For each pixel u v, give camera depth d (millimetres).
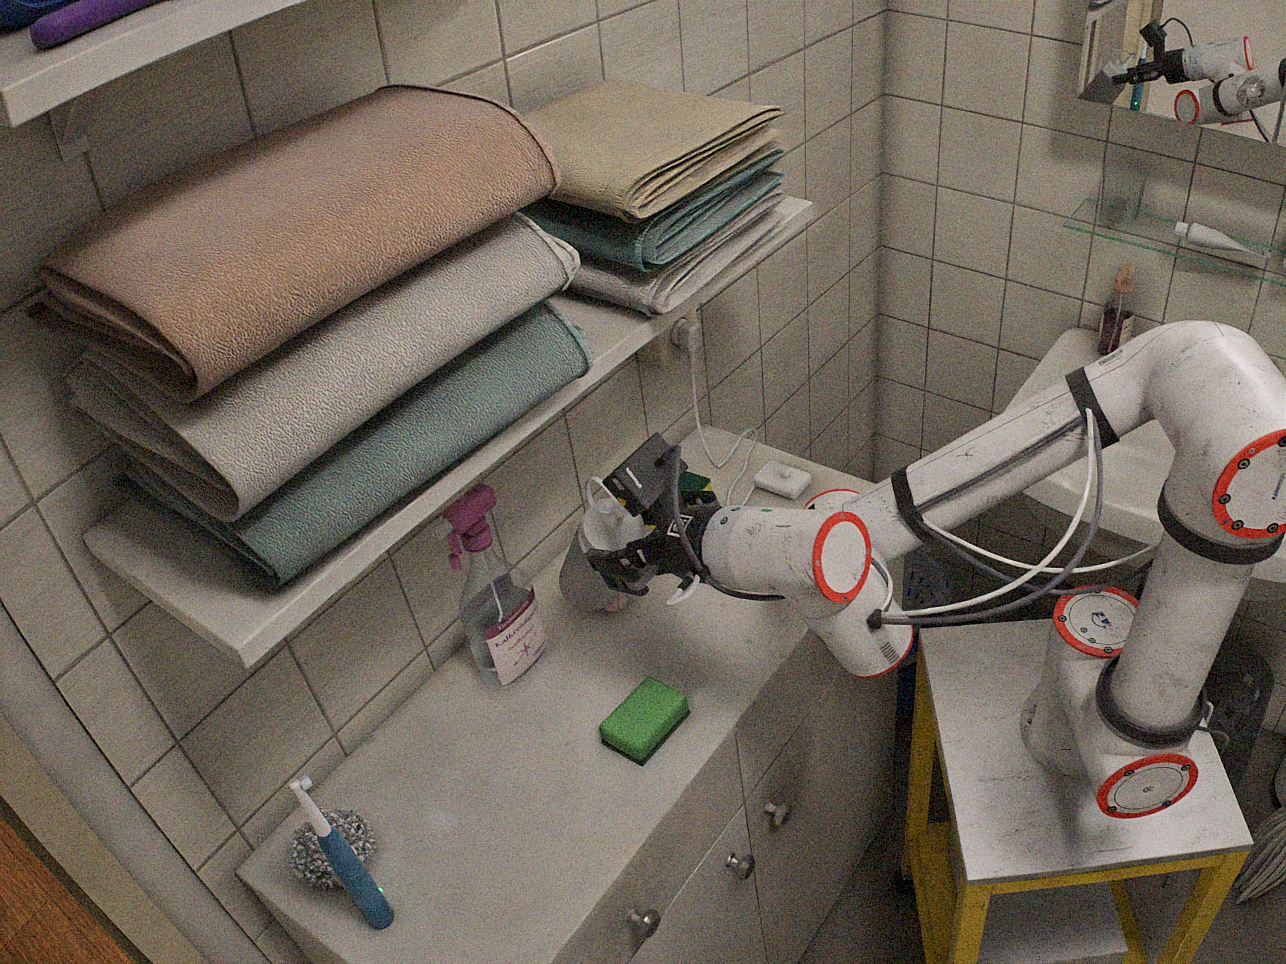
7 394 634
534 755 1124
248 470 599
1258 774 2176
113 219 600
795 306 1763
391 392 698
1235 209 1639
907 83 1767
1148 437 1805
